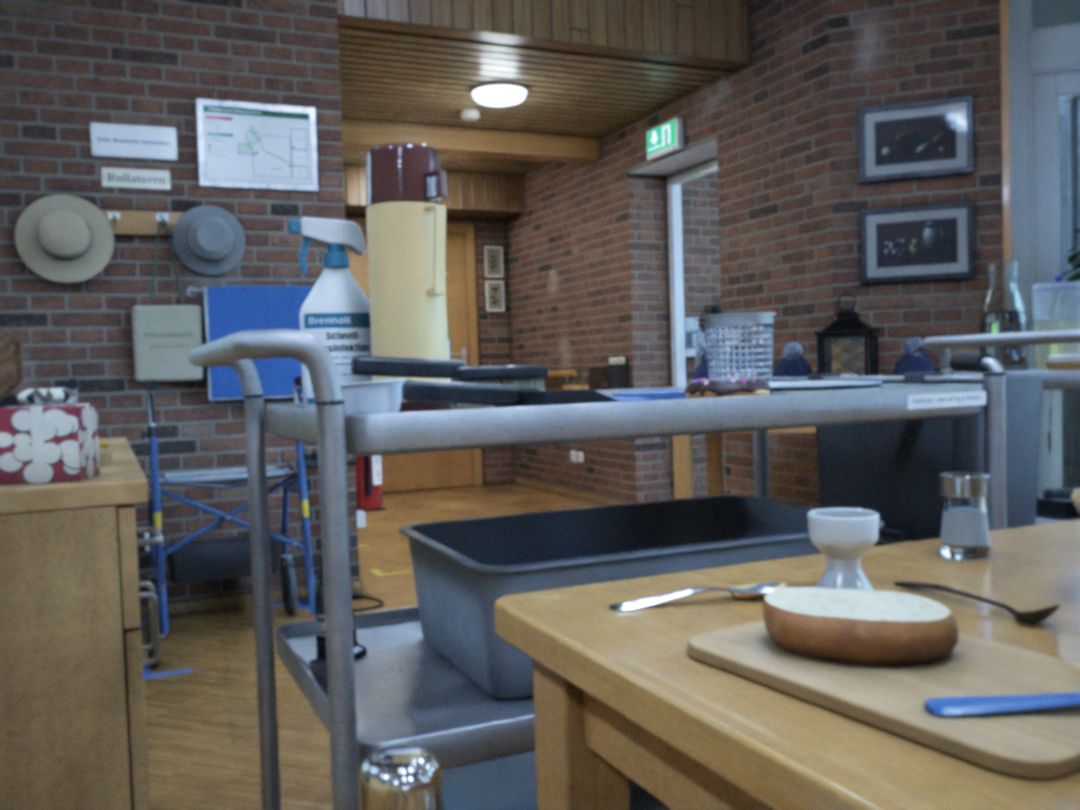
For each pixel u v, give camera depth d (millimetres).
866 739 453
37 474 1153
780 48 4654
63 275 3594
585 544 1424
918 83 4233
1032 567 805
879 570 812
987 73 4135
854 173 4344
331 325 1239
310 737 2489
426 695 1081
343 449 872
